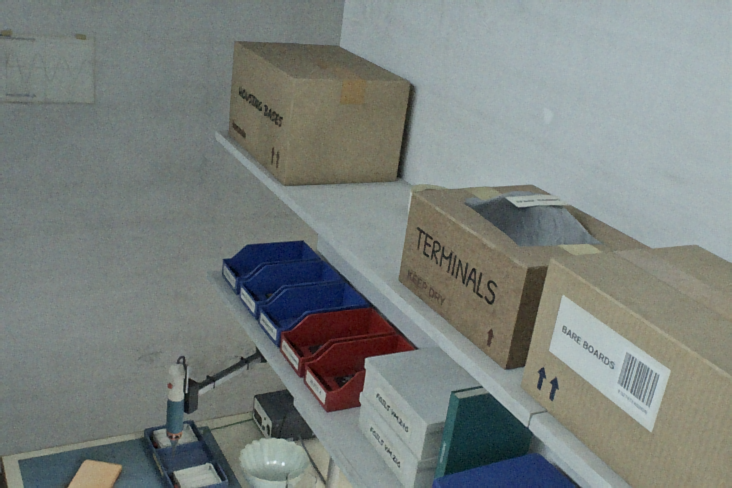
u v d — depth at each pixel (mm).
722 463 751
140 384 3228
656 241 1133
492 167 1437
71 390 3103
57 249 2860
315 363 1583
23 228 2778
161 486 1900
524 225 1067
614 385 864
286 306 1790
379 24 1733
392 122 1611
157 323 3153
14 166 2684
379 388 1394
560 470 1345
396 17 1673
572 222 1085
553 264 935
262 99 1629
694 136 1064
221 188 3047
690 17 1055
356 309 1728
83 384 3116
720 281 938
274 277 1890
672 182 1101
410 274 1209
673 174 1099
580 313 901
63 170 2760
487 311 1058
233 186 3065
